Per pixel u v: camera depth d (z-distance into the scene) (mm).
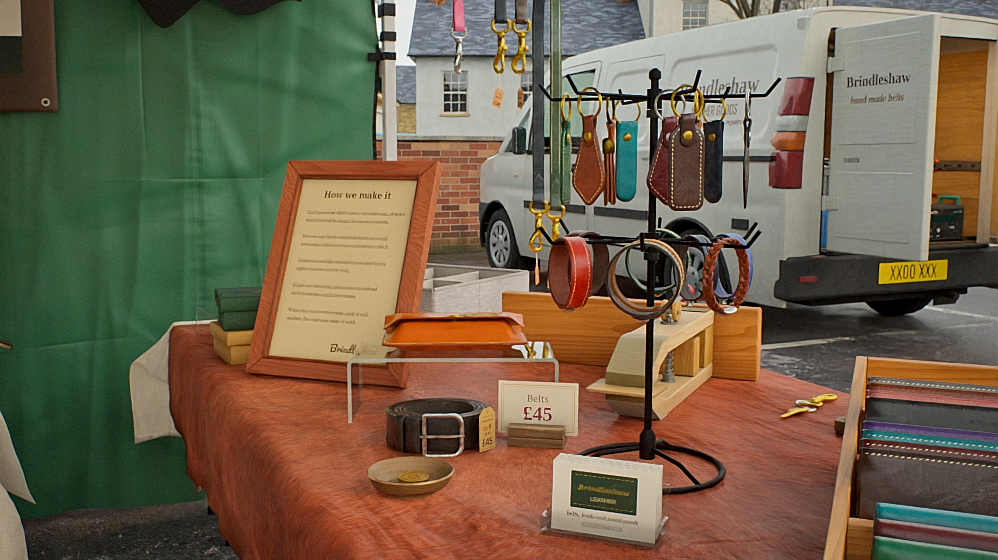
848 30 4960
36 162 2655
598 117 6760
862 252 4951
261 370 1332
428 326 1136
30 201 2657
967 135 6059
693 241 928
